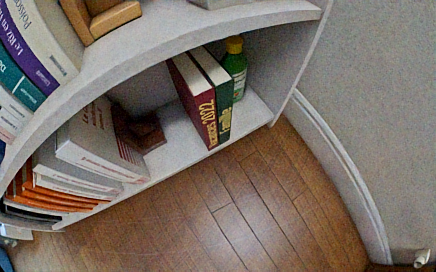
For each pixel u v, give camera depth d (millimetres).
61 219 311
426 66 73
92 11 128
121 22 140
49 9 51
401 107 161
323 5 159
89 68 113
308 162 483
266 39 329
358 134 301
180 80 261
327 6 156
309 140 488
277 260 351
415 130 136
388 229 216
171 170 409
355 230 352
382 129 225
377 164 259
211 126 315
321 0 155
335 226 376
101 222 399
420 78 96
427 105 95
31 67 67
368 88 229
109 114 314
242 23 141
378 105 218
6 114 57
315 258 335
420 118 118
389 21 109
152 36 124
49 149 166
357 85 254
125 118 373
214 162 497
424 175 112
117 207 429
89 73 110
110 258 340
